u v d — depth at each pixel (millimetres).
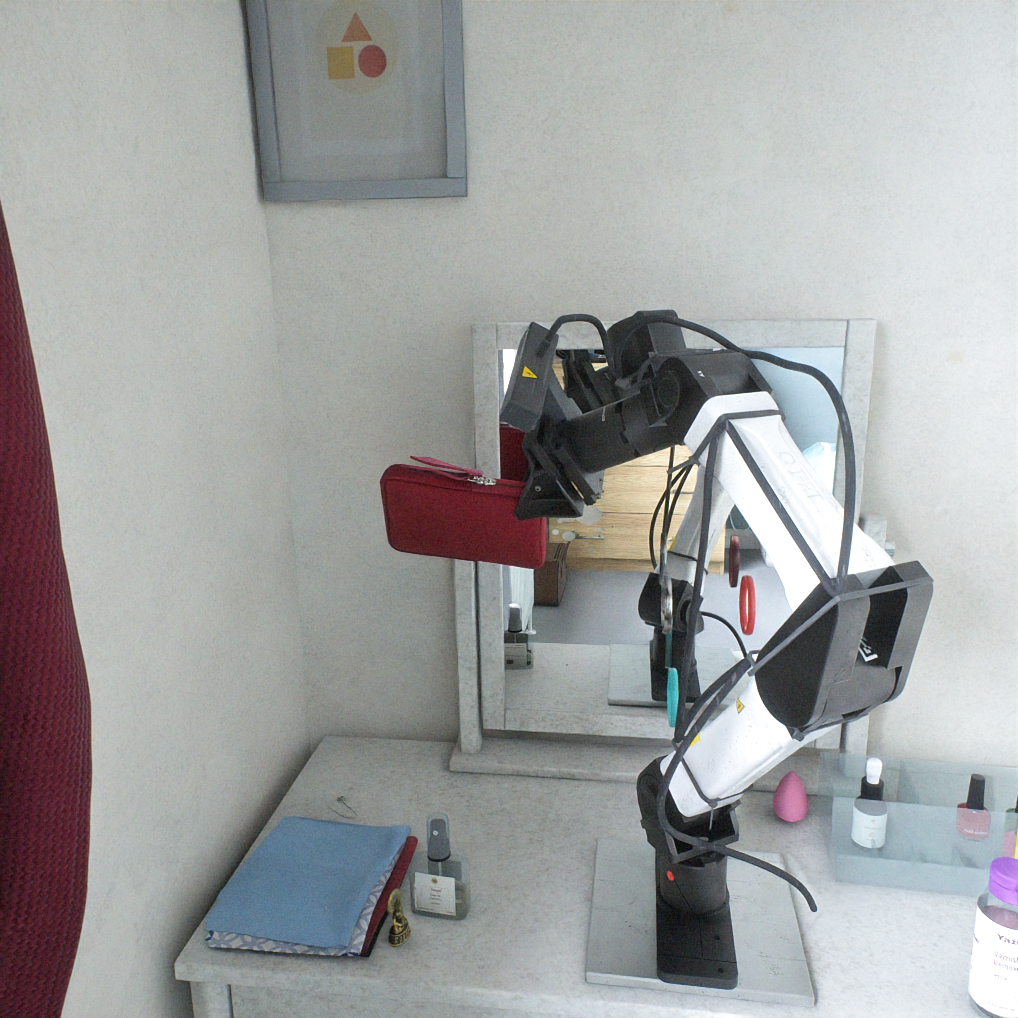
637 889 928
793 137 1002
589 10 998
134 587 833
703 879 857
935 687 1143
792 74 987
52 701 572
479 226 1073
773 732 706
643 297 1068
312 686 1267
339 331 1130
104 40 777
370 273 1105
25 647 554
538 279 1079
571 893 940
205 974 859
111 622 798
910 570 646
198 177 939
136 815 846
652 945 854
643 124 1020
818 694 638
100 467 777
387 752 1213
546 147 1040
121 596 812
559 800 1099
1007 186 987
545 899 932
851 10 964
